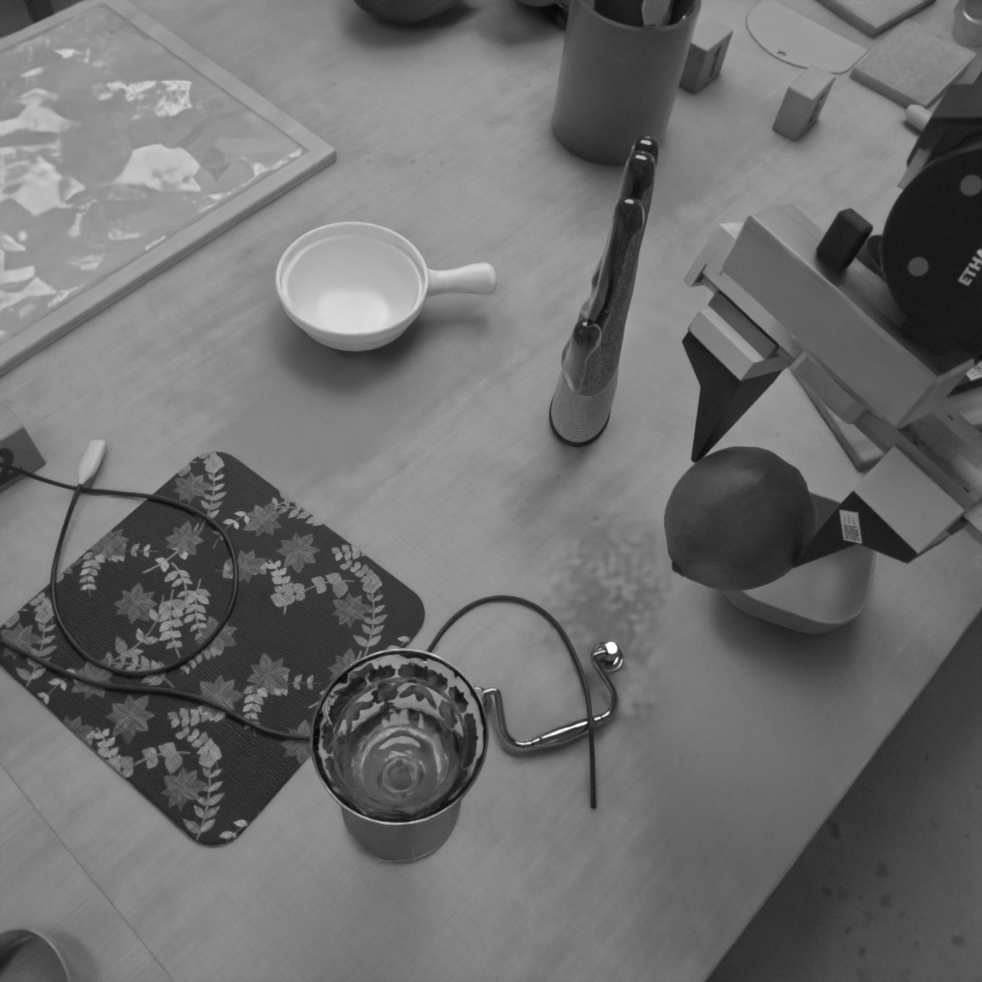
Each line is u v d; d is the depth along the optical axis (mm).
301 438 720
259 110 883
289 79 925
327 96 917
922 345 314
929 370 307
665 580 683
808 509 455
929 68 992
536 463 725
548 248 839
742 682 648
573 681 639
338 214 840
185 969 537
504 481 714
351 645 638
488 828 588
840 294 323
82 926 544
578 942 559
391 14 935
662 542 698
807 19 1037
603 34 789
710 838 595
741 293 438
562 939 560
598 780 608
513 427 740
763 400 772
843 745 632
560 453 731
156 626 634
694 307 817
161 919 549
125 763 588
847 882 1340
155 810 578
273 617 644
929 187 293
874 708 646
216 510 681
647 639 659
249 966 540
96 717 601
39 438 703
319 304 777
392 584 662
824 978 1276
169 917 549
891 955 1296
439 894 567
